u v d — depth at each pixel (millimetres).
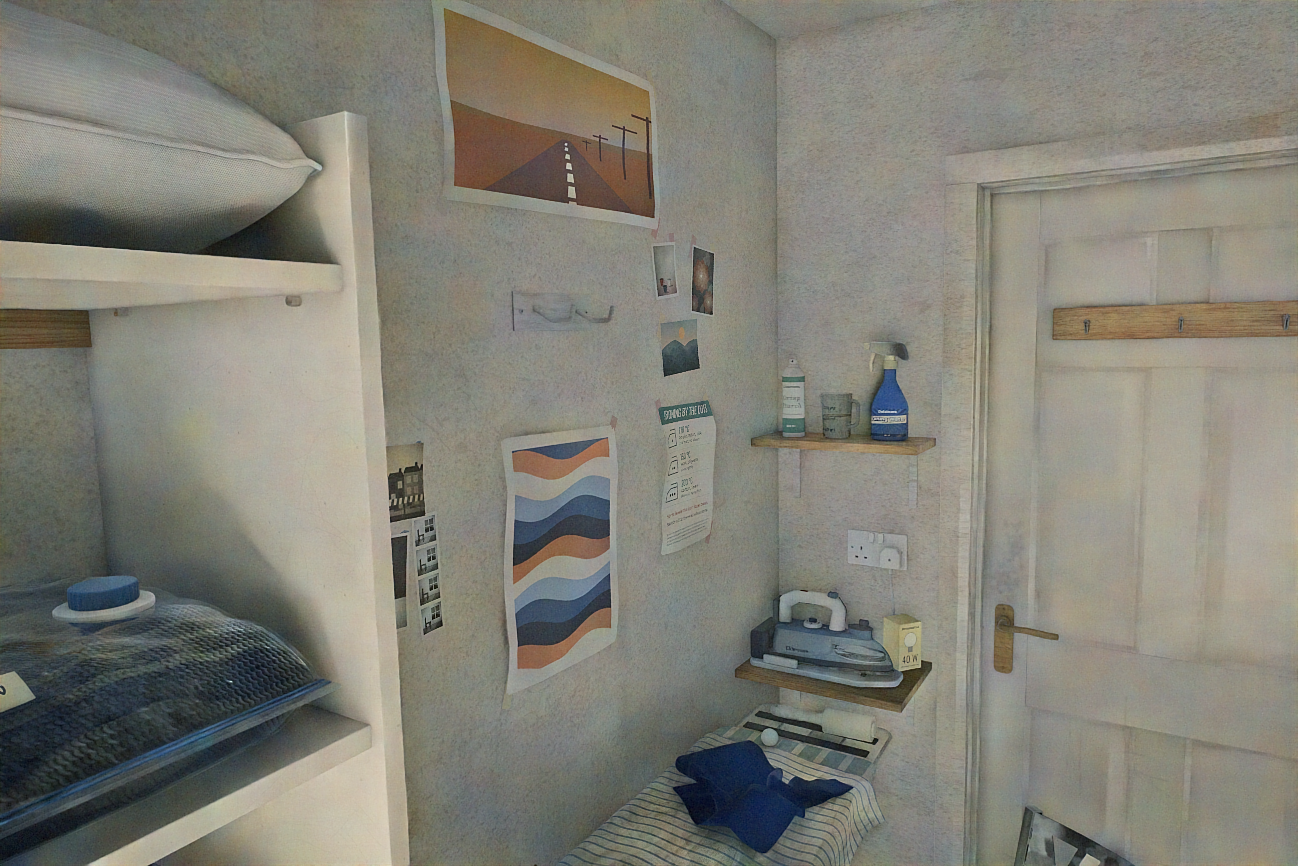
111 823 490
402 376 1094
